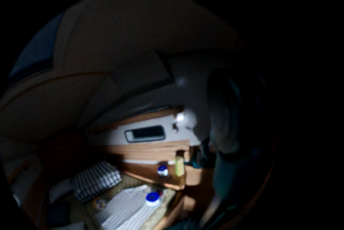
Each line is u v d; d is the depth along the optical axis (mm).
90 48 314
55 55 179
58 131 1262
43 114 596
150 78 701
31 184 410
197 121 747
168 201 554
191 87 668
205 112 679
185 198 721
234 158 52
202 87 615
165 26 235
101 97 988
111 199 688
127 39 341
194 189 610
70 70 419
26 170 435
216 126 88
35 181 550
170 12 109
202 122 724
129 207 582
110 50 410
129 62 638
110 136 1381
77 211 516
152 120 972
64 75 428
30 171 534
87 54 355
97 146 1672
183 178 742
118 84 828
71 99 785
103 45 335
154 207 530
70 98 756
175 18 150
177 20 163
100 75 721
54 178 1156
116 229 356
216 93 67
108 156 1601
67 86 569
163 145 1003
